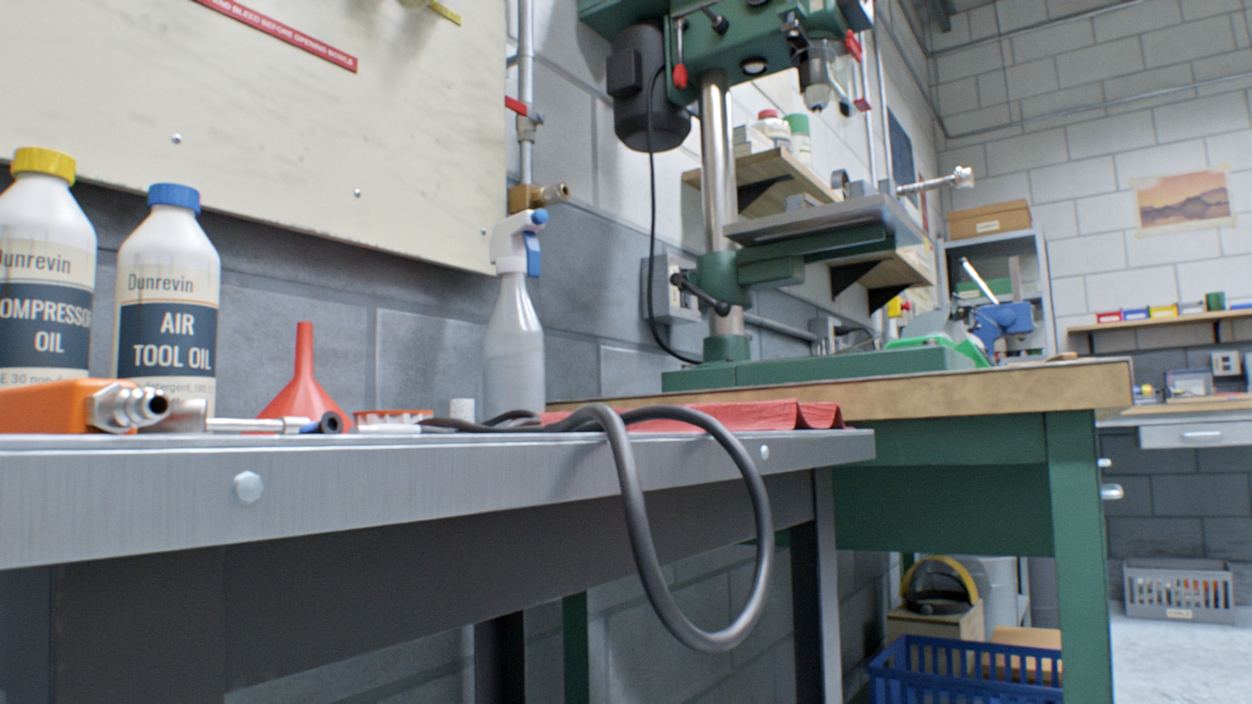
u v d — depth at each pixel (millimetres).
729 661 1329
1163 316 3102
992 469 843
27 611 164
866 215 810
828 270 2037
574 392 1012
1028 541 814
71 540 133
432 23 803
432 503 210
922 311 3064
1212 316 2973
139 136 533
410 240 752
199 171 571
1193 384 3052
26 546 127
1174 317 3055
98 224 531
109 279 536
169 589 174
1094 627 573
